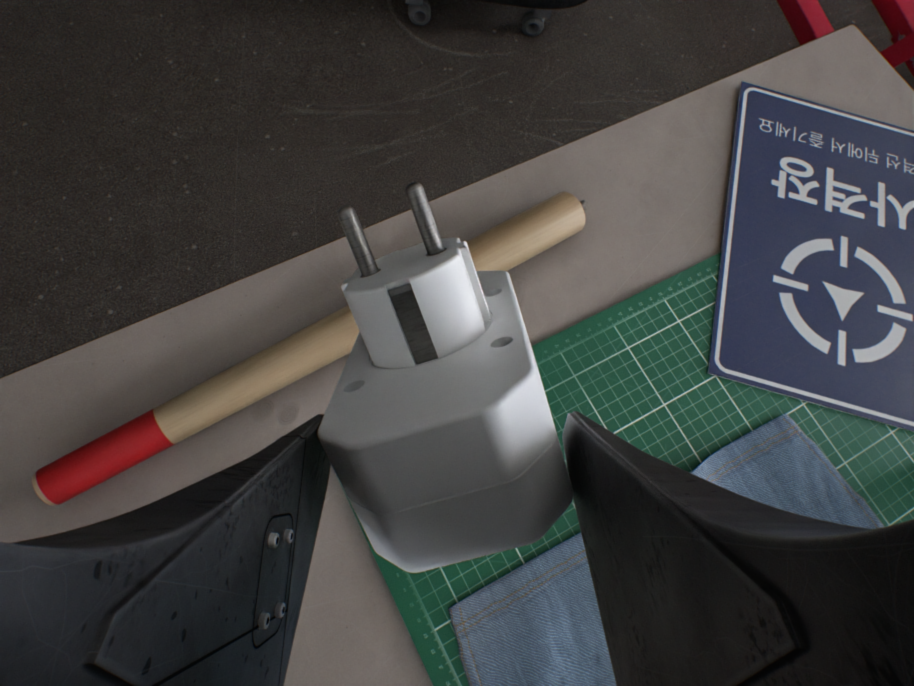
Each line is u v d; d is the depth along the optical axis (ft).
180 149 4.152
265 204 4.086
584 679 1.171
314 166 4.233
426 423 0.388
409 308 0.465
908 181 1.712
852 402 1.454
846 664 0.168
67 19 4.404
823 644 0.178
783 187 1.653
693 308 1.498
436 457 0.395
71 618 0.174
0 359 3.538
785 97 1.767
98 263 3.806
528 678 1.152
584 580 1.237
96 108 4.183
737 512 0.259
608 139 1.661
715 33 5.142
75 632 0.177
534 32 4.841
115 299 3.740
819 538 0.177
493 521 0.417
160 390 1.288
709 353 1.460
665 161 1.658
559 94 4.717
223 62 4.441
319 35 4.633
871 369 1.491
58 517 1.183
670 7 5.185
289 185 4.158
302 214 4.094
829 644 0.175
